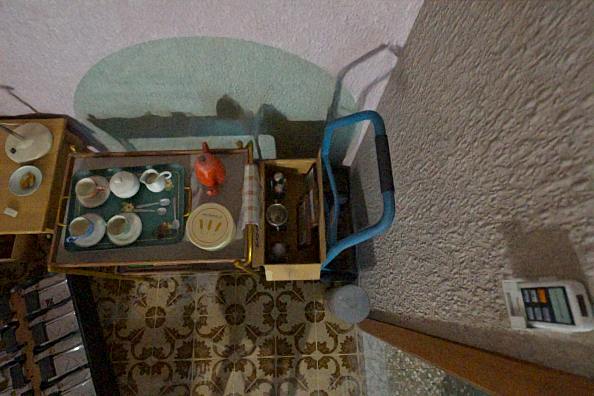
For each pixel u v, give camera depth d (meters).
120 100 1.200
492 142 0.568
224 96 1.196
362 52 1.000
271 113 1.317
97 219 1.146
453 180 0.706
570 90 0.409
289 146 1.611
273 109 1.289
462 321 0.687
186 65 1.032
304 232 1.251
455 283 0.711
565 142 0.418
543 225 0.459
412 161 0.937
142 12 0.837
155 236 1.138
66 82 1.093
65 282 1.638
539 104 0.459
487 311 0.597
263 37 0.930
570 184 0.413
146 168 1.209
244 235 1.122
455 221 0.703
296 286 1.761
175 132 1.442
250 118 1.348
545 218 0.455
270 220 1.241
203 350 1.668
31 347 1.549
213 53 0.985
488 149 0.580
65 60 0.994
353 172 1.796
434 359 0.797
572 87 0.406
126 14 0.841
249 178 1.082
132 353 1.664
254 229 1.245
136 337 1.686
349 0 0.822
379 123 0.812
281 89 1.166
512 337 0.531
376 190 1.333
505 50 0.527
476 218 0.624
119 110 1.262
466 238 0.661
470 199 0.642
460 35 0.660
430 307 0.844
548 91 0.443
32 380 1.507
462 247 0.678
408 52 0.942
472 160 0.631
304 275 1.185
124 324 1.705
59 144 1.229
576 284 0.391
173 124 1.375
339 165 1.868
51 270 1.061
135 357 1.658
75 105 1.221
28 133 1.204
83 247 1.127
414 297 0.953
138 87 1.130
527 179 0.487
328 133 0.982
